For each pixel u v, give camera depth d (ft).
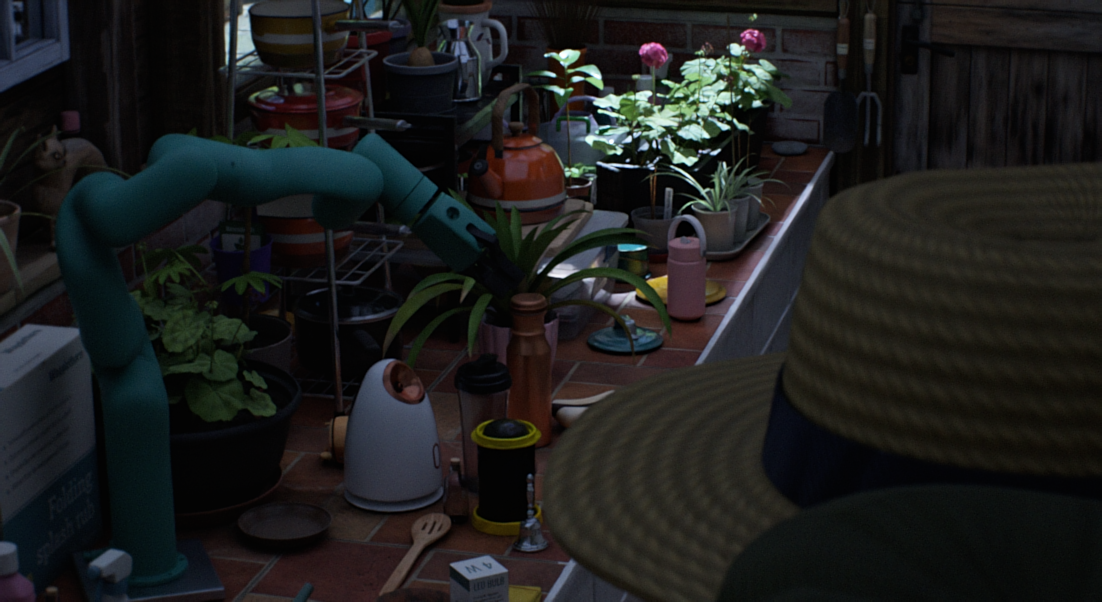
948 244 2.753
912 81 19.844
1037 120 19.754
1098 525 1.941
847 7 19.405
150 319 13.410
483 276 12.162
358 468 12.858
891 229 2.809
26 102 13.522
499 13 20.523
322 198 11.802
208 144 11.512
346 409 14.383
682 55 20.212
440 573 12.156
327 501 13.034
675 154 17.307
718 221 17.083
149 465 11.717
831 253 2.842
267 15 14.224
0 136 13.249
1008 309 2.682
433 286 14.223
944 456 2.724
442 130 15.172
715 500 2.917
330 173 11.563
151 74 15.115
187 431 12.690
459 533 12.631
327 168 11.565
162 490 11.803
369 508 12.884
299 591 10.938
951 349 2.705
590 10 20.305
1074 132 19.704
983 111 19.849
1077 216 2.950
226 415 12.474
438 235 11.991
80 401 12.231
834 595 1.815
